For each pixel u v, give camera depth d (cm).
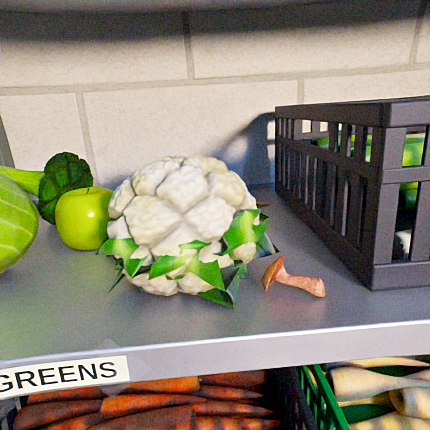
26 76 64.8
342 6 64.6
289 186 59.2
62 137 68.8
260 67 67.0
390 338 27.6
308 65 67.5
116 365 26.4
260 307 30.4
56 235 52.3
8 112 66.7
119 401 53.1
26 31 62.6
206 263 29.3
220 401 56.2
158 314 30.3
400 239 34.7
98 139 69.2
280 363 27.7
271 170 73.9
